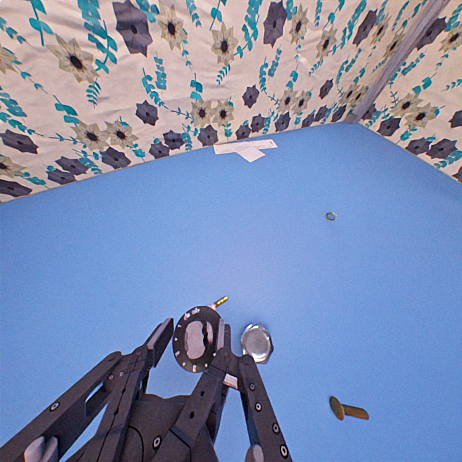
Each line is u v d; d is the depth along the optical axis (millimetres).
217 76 329
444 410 165
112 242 303
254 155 465
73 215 343
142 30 229
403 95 456
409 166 448
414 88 427
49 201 370
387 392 177
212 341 127
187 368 115
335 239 304
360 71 440
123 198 371
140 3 205
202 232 315
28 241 304
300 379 188
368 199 366
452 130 387
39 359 196
